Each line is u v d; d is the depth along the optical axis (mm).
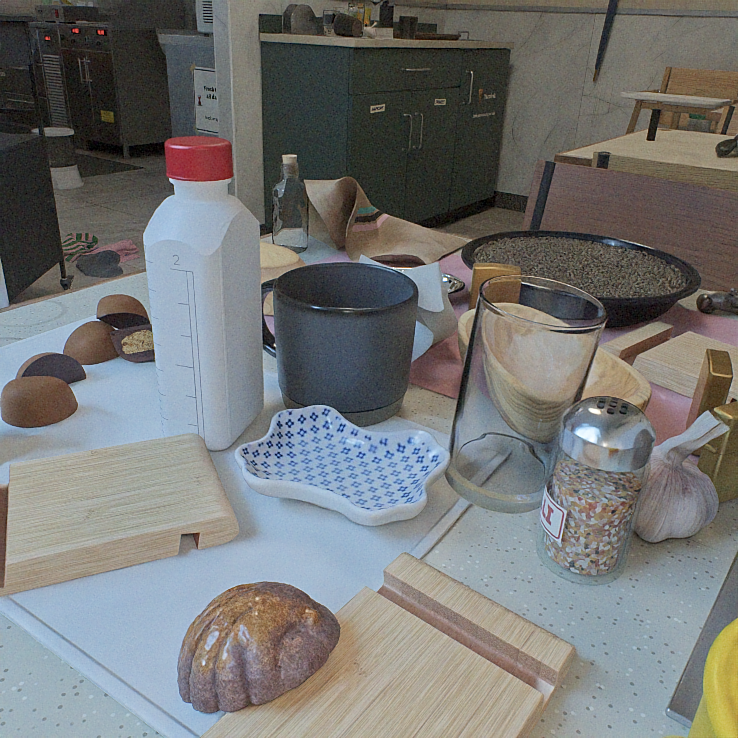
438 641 266
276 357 444
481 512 367
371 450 390
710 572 333
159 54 5226
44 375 455
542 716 259
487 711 241
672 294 574
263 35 3003
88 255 3075
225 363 380
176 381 386
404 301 410
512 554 339
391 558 328
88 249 3152
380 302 473
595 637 294
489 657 274
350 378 413
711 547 349
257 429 427
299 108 3031
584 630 297
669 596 317
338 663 254
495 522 360
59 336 538
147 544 314
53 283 2810
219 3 2880
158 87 5300
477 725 236
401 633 268
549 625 299
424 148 3415
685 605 313
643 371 513
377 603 281
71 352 495
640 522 336
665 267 668
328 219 732
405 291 451
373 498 354
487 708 242
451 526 356
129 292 637
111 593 301
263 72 3080
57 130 4266
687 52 3483
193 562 321
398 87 3097
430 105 3349
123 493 338
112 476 350
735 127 2168
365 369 412
